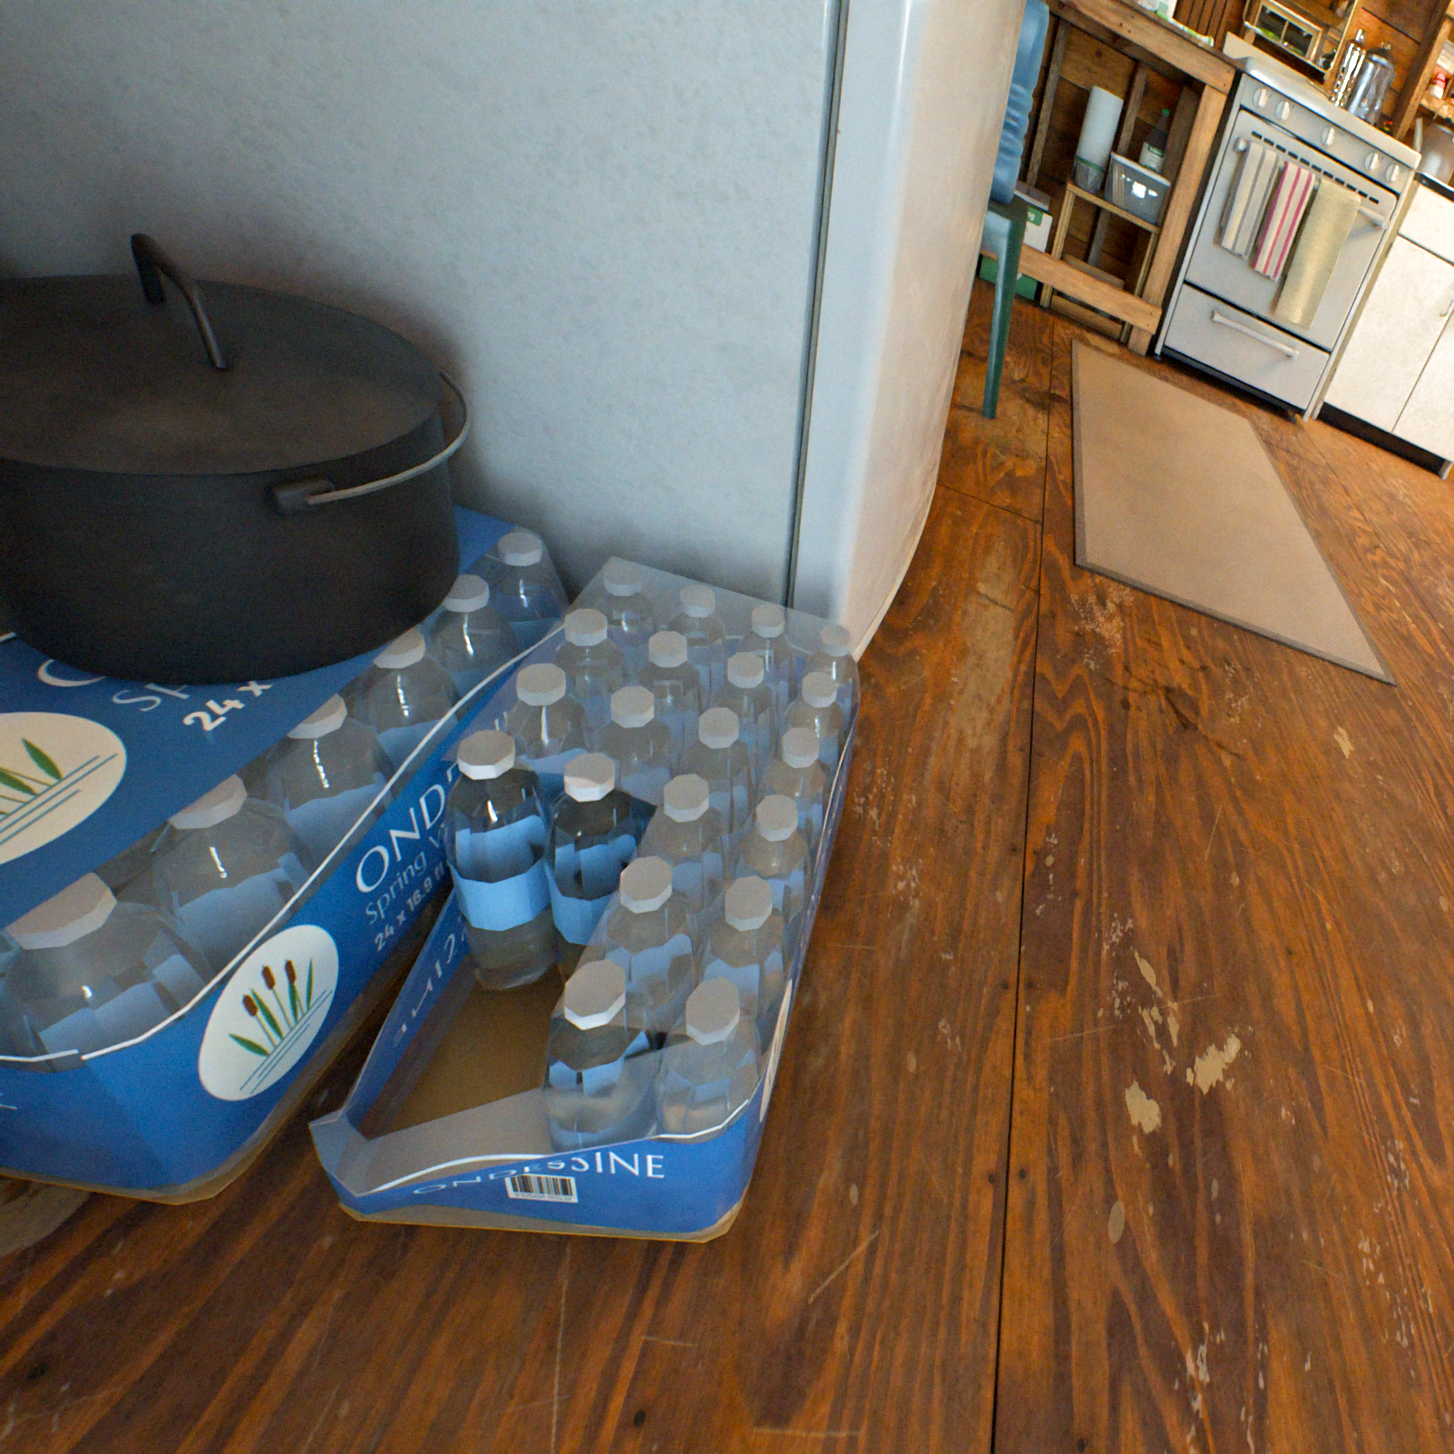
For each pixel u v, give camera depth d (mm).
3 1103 352
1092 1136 636
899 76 517
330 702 439
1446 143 2910
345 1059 485
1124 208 2743
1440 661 1758
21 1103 352
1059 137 3190
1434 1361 612
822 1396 458
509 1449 397
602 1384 426
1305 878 993
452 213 553
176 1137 389
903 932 706
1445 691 1639
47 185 538
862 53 509
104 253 561
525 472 658
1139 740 1071
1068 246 3409
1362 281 2750
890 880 742
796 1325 476
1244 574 1662
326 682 445
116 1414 359
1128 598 1375
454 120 523
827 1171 543
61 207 545
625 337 601
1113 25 2340
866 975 662
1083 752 1003
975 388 1874
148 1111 372
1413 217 2852
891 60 511
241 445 377
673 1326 454
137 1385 367
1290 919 924
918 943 704
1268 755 1175
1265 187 2509
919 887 749
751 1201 513
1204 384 2930
